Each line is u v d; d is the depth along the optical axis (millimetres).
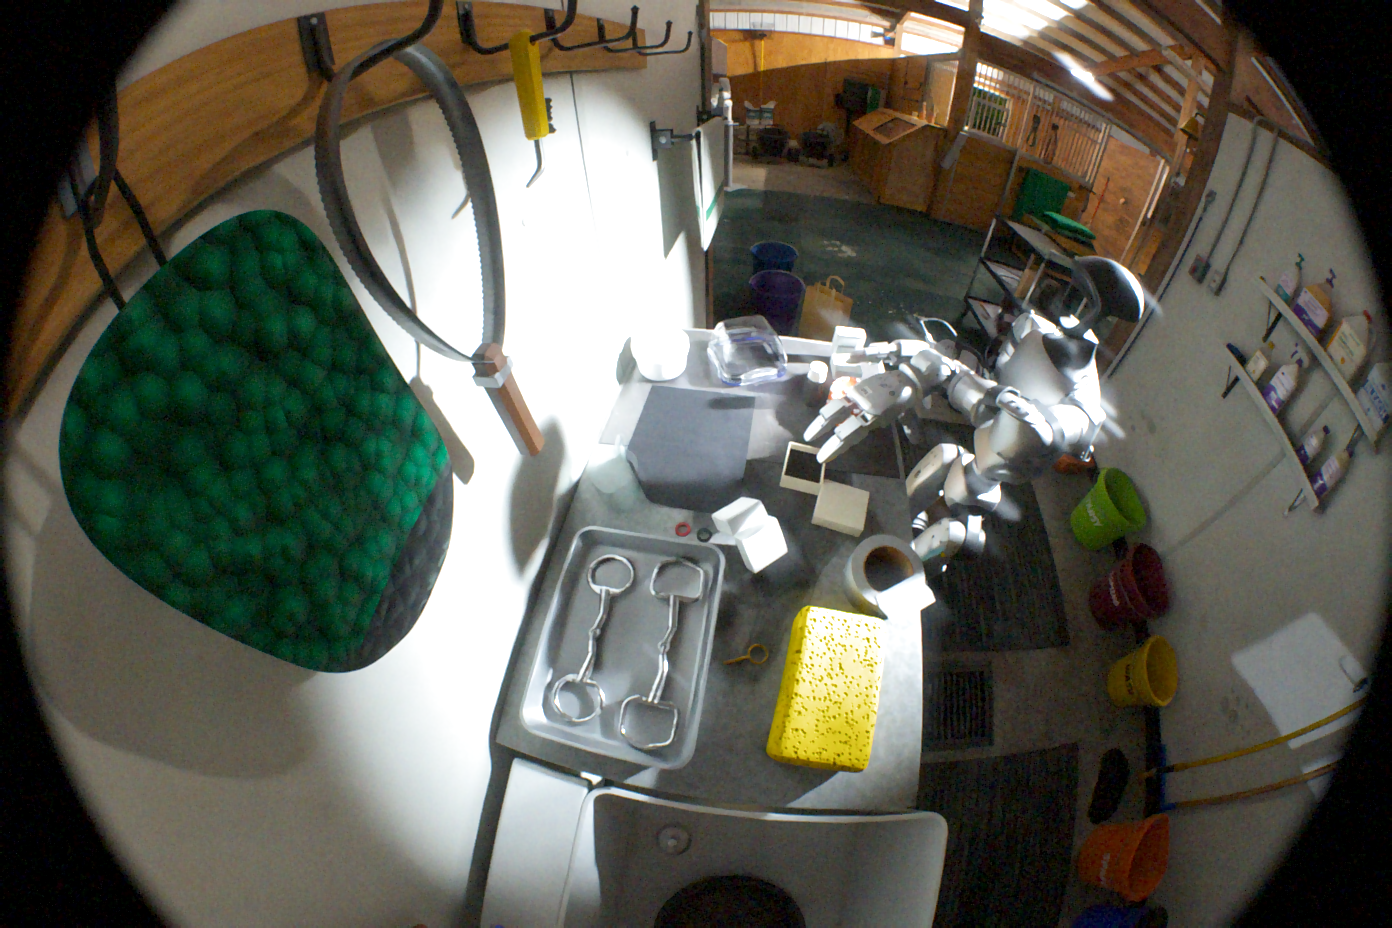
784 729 390
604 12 368
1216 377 757
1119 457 1441
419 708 300
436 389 318
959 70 2499
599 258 622
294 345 117
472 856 333
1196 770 453
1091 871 506
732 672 494
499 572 457
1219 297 659
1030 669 1153
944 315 2583
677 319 1304
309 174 132
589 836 384
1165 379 1089
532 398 496
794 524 624
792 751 374
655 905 473
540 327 485
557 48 288
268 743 128
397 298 175
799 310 2547
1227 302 617
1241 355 566
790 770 412
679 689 480
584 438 687
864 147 4610
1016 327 634
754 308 2268
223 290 74
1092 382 456
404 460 204
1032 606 1300
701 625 532
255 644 98
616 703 469
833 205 4066
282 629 116
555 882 316
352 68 81
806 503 646
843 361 823
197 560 74
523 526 510
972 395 453
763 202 4035
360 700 227
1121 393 1425
